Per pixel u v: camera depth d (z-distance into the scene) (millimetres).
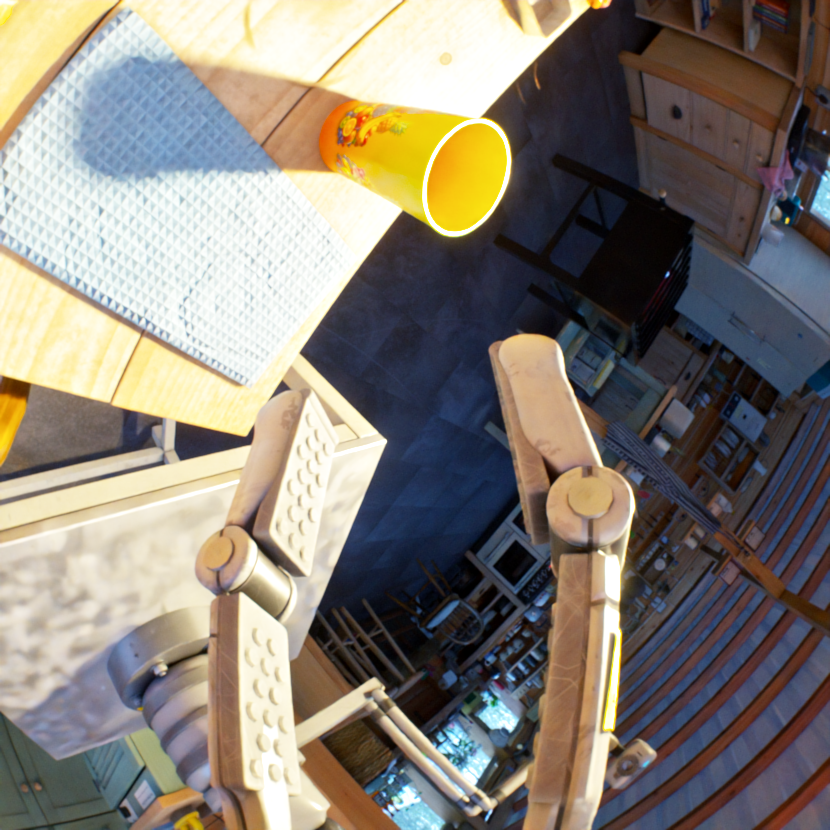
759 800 909
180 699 402
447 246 1637
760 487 3988
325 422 98
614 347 1981
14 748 970
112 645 412
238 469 436
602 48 1373
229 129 238
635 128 1945
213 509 416
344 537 656
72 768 1138
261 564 69
